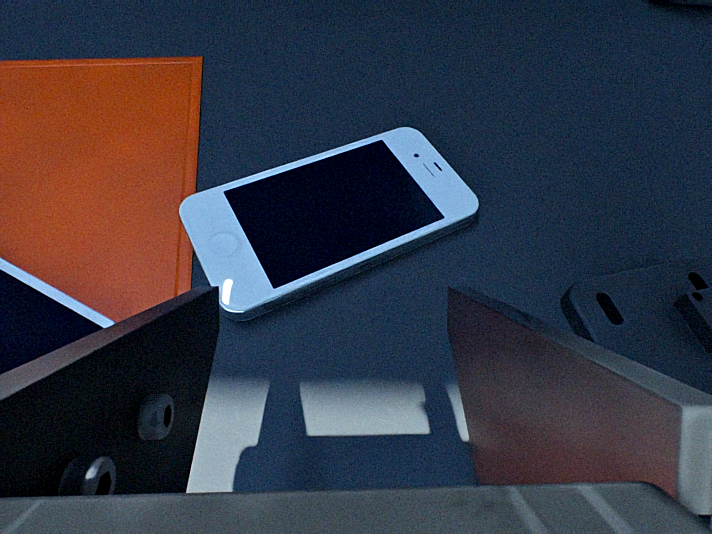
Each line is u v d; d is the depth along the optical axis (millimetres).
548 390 58
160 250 206
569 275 216
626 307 196
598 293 201
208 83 273
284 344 187
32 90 257
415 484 162
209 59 286
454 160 253
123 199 220
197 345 88
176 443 76
